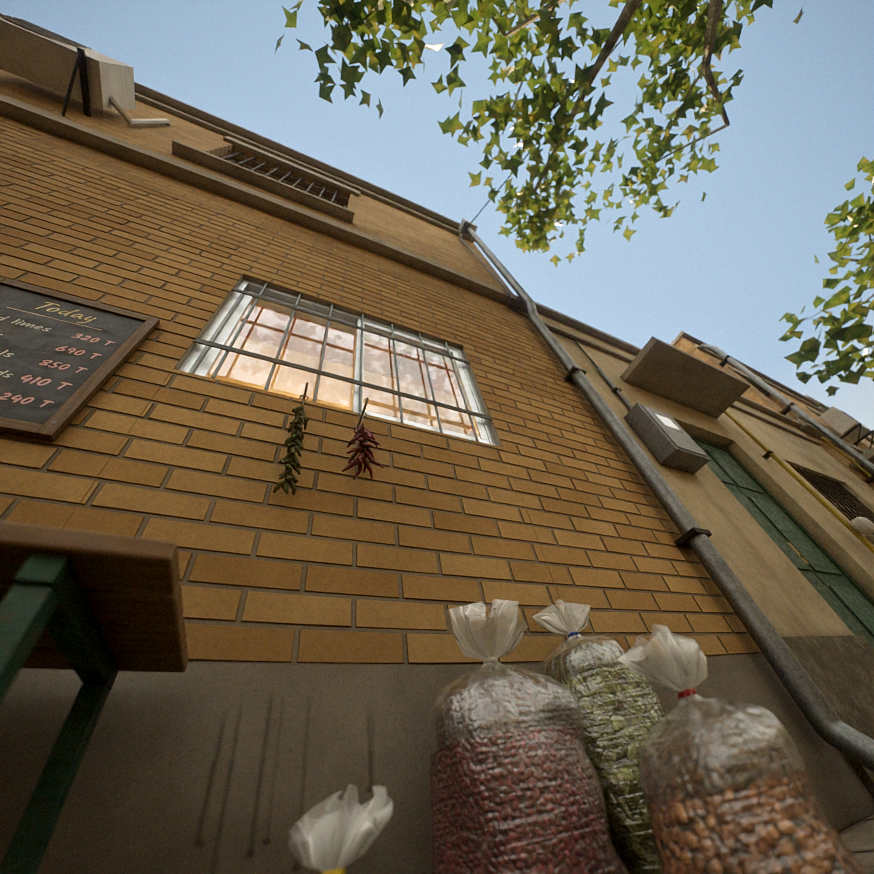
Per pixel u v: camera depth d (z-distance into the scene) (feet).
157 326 4.065
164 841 1.576
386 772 2.093
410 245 11.662
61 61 8.094
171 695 1.954
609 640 3.461
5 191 4.842
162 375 3.599
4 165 5.354
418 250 11.587
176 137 10.464
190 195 7.437
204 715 1.952
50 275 3.977
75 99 9.418
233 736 1.939
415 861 1.859
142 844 1.543
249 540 2.783
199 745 1.857
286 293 6.112
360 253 8.988
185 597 2.329
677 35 9.412
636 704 2.207
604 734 2.094
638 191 13.723
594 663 2.392
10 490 2.329
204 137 11.833
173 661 1.799
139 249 5.128
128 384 3.352
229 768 1.841
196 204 7.200
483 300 10.286
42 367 3.034
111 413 3.058
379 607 2.817
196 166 9.089
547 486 4.920
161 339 3.965
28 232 4.397
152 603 1.404
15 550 1.097
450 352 7.087
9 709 1.660
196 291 4.922
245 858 1.638
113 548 1.184
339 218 10.672
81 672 1.538
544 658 3.058
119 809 1.588
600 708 2.205
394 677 2.493
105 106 8.819
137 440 2.982
